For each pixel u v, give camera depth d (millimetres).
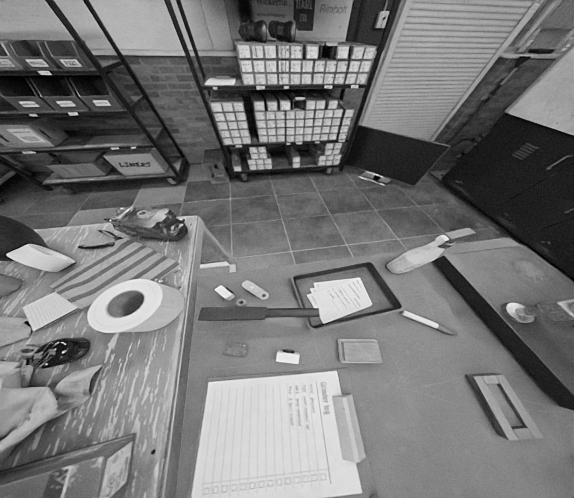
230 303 508
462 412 374
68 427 356
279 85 1357
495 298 472
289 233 1671
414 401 383
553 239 1418
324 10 1479
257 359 425
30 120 1440
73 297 499
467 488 312
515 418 362
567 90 1203
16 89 1285
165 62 1539
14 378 364
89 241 649
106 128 1916
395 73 1931
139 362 425
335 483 311
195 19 1429
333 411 368
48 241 645
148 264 591
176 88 1705
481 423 364
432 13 1569
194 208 1865
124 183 2120
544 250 1477
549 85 1269
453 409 376
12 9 1270
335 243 1607
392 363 425
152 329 456
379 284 544
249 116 2021
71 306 486
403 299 525
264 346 443
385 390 394
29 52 1118
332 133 1780
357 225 1755
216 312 432
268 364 420
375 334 464
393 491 309
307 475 316
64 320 480
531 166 1452
